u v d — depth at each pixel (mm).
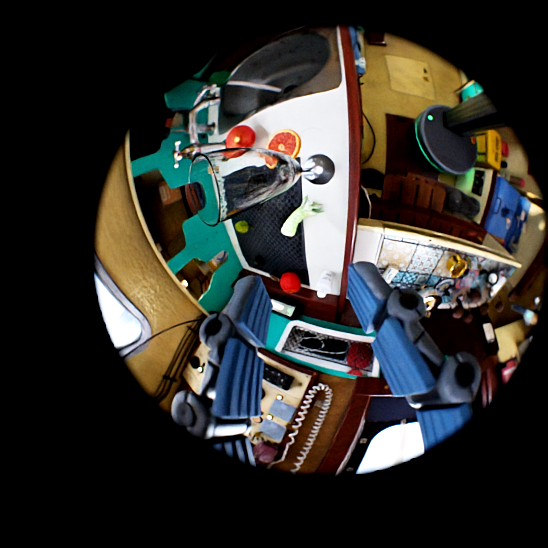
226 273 441
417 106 354
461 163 356
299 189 253
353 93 90
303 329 343
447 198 445
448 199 439
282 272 440
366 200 522
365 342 300
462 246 204
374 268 54
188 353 186
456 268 250
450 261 244
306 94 120
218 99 78
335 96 116
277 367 254
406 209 477
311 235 316
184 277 468
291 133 179
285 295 450
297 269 403
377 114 540
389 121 547
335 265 348
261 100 206
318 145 190
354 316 407
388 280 346
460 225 389
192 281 520
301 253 356
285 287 366
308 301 421
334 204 254
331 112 141
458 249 213
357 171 175
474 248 188
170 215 348
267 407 136
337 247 313
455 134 261
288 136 184
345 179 218
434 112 243
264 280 480
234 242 450
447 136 305
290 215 274
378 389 179
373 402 168
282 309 414
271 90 178
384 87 340
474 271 224
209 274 586
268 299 60
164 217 312
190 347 208
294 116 158
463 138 241
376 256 338
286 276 378
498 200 201
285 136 185
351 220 228
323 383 228
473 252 191
